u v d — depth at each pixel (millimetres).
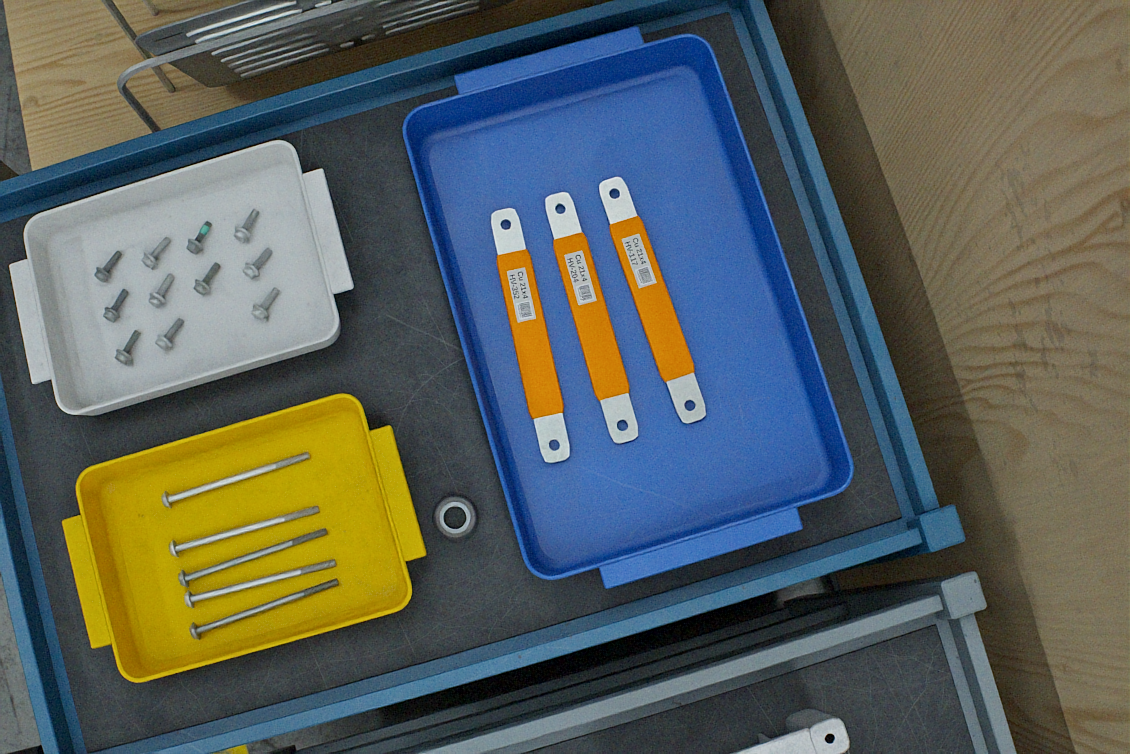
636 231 1006
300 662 956
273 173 1023
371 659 957
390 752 1274
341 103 1035
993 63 785
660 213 1017
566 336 999
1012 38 748
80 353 996
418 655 958
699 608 937
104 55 1326
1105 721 893
